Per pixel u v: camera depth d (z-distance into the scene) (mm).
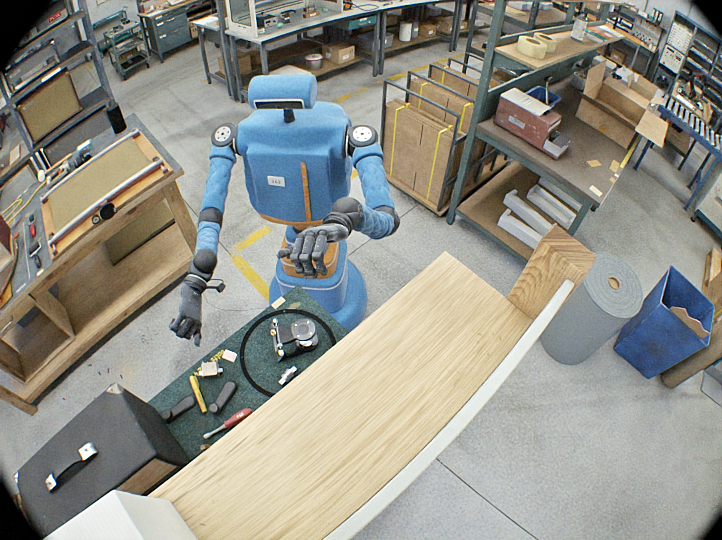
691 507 1439
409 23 4109
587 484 1667
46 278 1417
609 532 1469
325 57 3835
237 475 344
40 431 1619
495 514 1613
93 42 2088
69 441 685
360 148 1211
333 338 1198
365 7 3243
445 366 426
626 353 2069
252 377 1113
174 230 2394
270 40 2679
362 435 379
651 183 3241
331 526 320
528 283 434
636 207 2979
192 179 2923
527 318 463
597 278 1728
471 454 1811
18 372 1585
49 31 1646
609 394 1980
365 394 405
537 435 1860
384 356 431
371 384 412
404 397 404
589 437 1832
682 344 1641
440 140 2287
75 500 595
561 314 1941
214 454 355
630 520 1489
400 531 1573
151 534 221
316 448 368
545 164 1795
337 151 1249
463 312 466
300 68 3724
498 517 1602
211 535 301
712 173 2700
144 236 2312
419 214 2742
